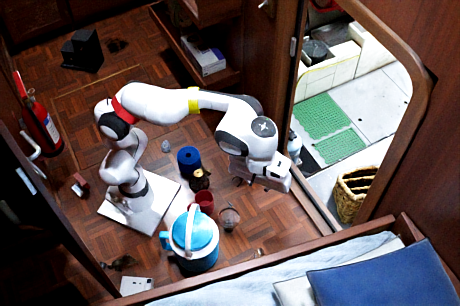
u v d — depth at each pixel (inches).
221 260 73.94
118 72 97.57
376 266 39.61
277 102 70.61
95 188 81.56
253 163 51.44
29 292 70.65
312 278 40.42
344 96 123.07
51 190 77.71
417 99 40.78
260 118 48.56
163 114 51.61
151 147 86.50
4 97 67.94
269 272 48.26
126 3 109.32
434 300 36.89
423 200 47.10
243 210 78.99
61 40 103.98
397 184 50.47
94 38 93.01
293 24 58.49
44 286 71.27
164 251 74.84
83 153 85.85
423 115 41.25
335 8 112.54
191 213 63.65
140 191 74.14
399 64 130.14
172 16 87.32
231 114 50.72
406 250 40.80
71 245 51.38
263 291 46.89
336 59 114.90
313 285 40.16
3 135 28.03
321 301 39.16
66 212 78.84
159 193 80.18
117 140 56.16
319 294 39.37
